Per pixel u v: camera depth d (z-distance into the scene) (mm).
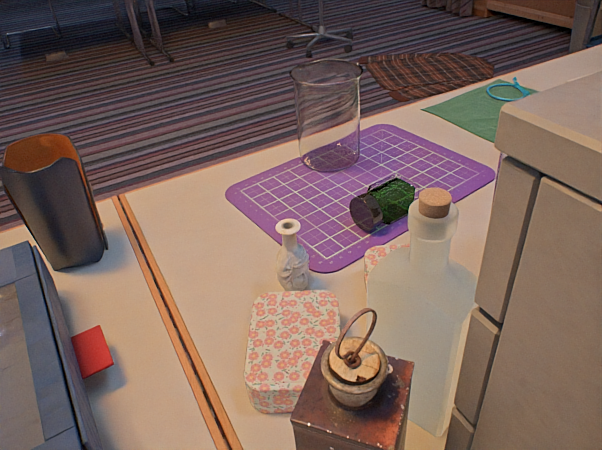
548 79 869
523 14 3538
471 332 229
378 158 674
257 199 610
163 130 2534
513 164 173
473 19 3832
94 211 520
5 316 452
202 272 510
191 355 424
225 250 537
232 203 607
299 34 3472
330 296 427
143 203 624
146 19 4510
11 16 4977
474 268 489
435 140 712
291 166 671
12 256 441
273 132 2434
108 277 513
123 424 374
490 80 883
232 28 4066
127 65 3445
